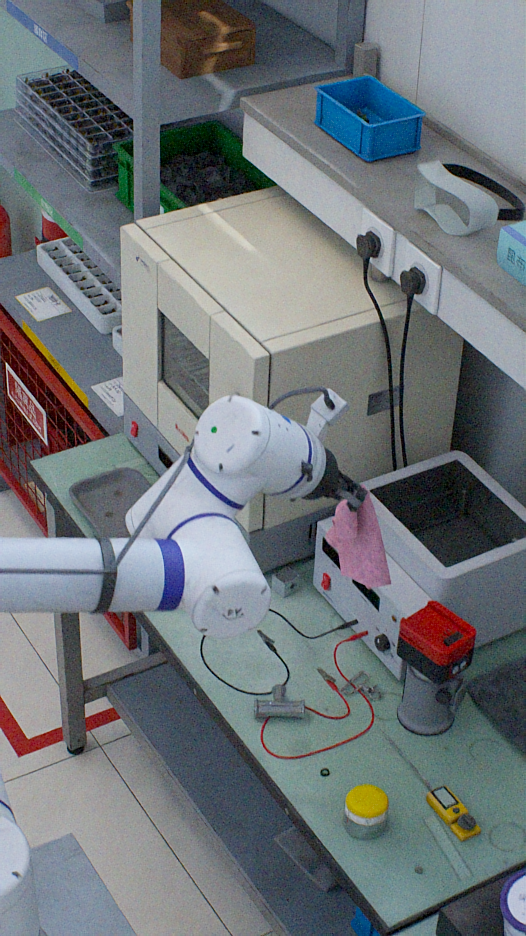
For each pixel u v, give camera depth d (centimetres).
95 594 186.0
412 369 264.0
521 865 228.3
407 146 259.1
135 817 331.1
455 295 237.2
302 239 272.7
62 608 185.9
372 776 240.5
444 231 240.8
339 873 226.6
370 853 228.9
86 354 345.8
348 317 254.1
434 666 237.0
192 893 316.4
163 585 189.2
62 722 340.5
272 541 269.7
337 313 254.9
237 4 308.7
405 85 278.5
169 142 321.5
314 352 250.0
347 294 259.5
